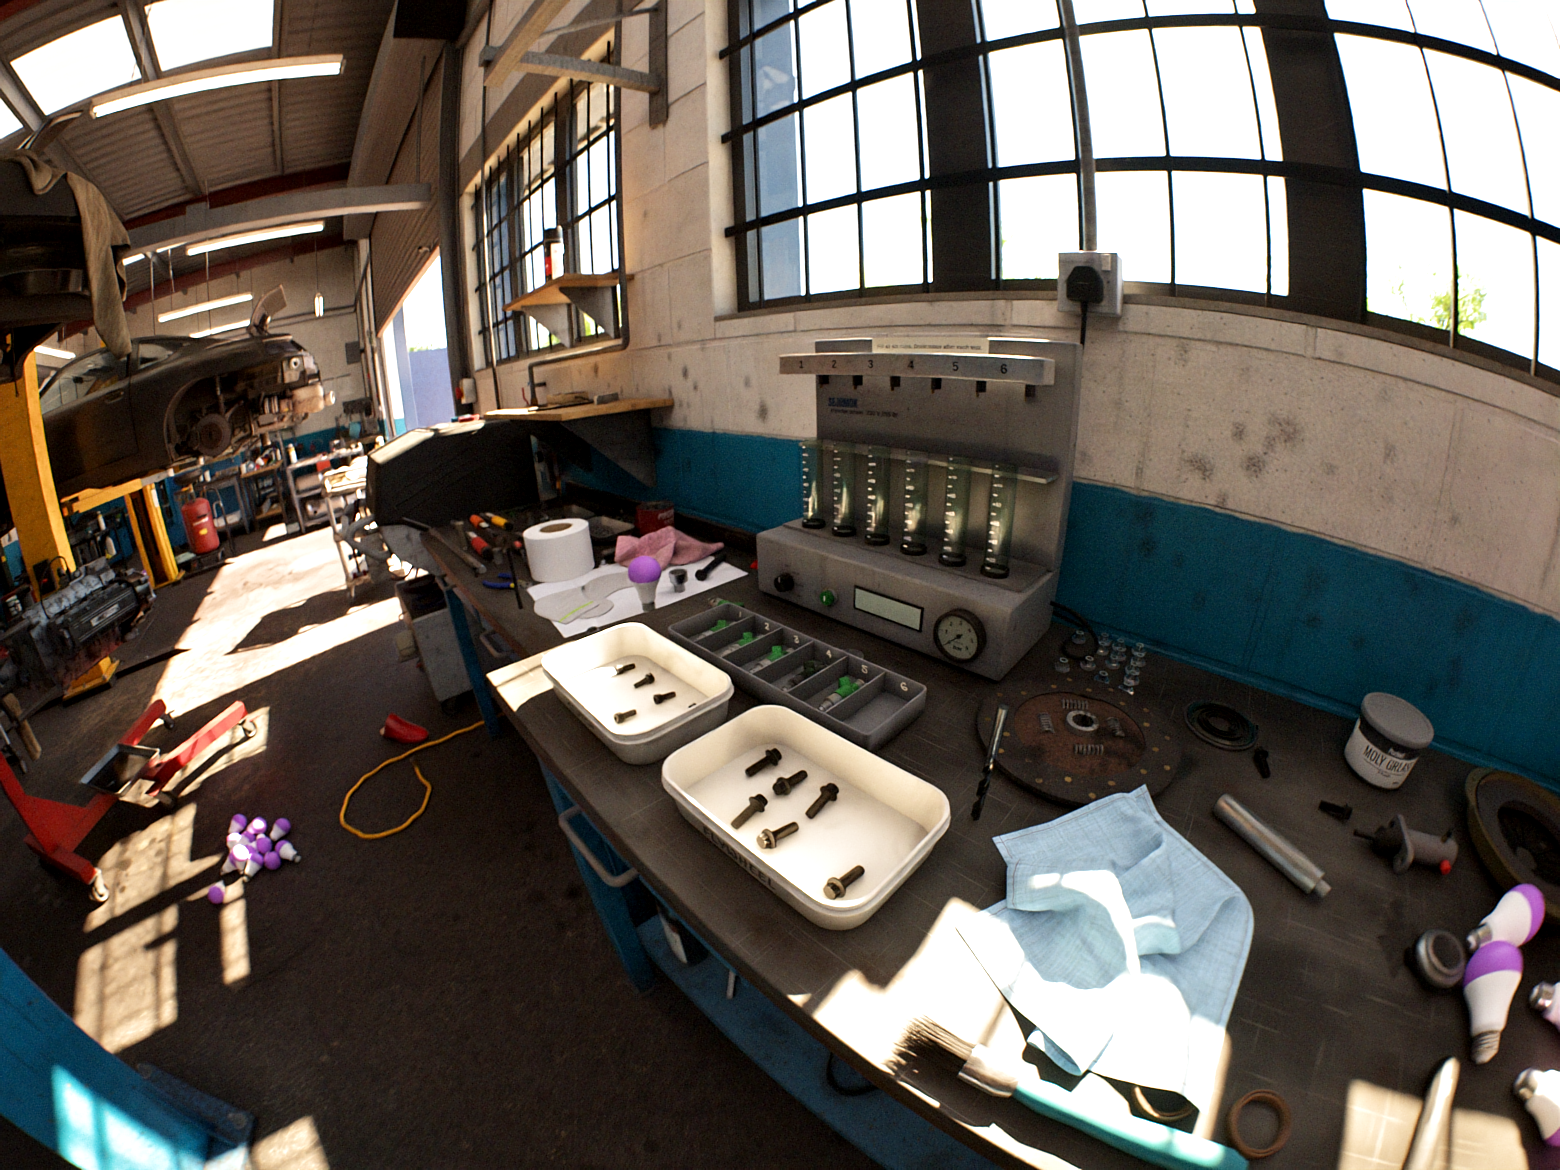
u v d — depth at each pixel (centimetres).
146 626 284.2
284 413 344.1
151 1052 46.2
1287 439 50.8
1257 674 61.2
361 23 219.8
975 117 69.9
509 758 184.3
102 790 102.1
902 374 69.1
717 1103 80.1
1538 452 22.3
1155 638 72.3
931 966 33.1
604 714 63.4
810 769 54.0
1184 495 63.8
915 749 56.5
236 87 205.0
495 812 158.4
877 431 86.3
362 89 316.5
